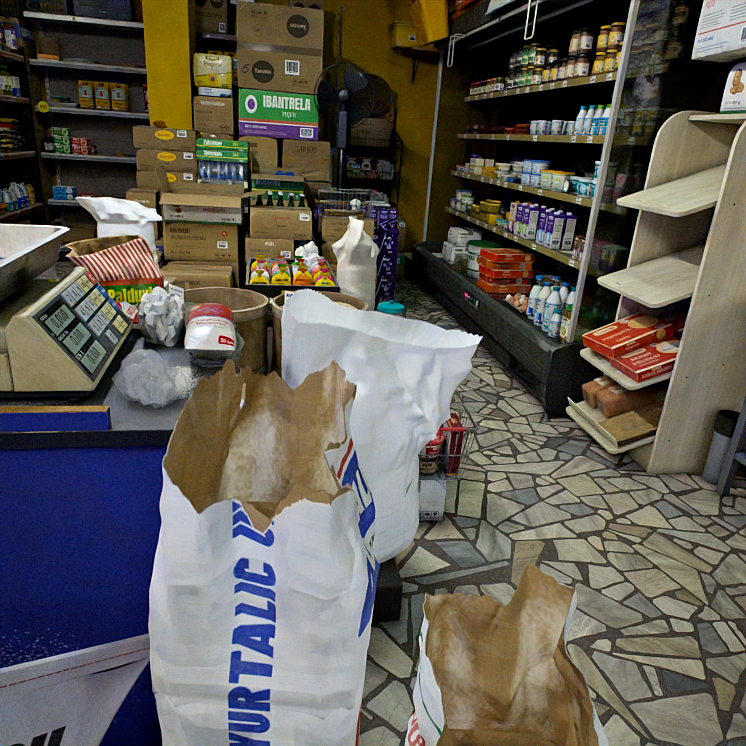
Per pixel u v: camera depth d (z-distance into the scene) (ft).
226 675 2.062
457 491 7.672
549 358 9.534
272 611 2.068
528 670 2.381
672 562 6.609
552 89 12.175
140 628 3.448
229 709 2.088
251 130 14.909
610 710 4.795
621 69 8.086
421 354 5.305
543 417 9.982
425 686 1.839
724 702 4.936
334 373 2.848
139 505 3.159
